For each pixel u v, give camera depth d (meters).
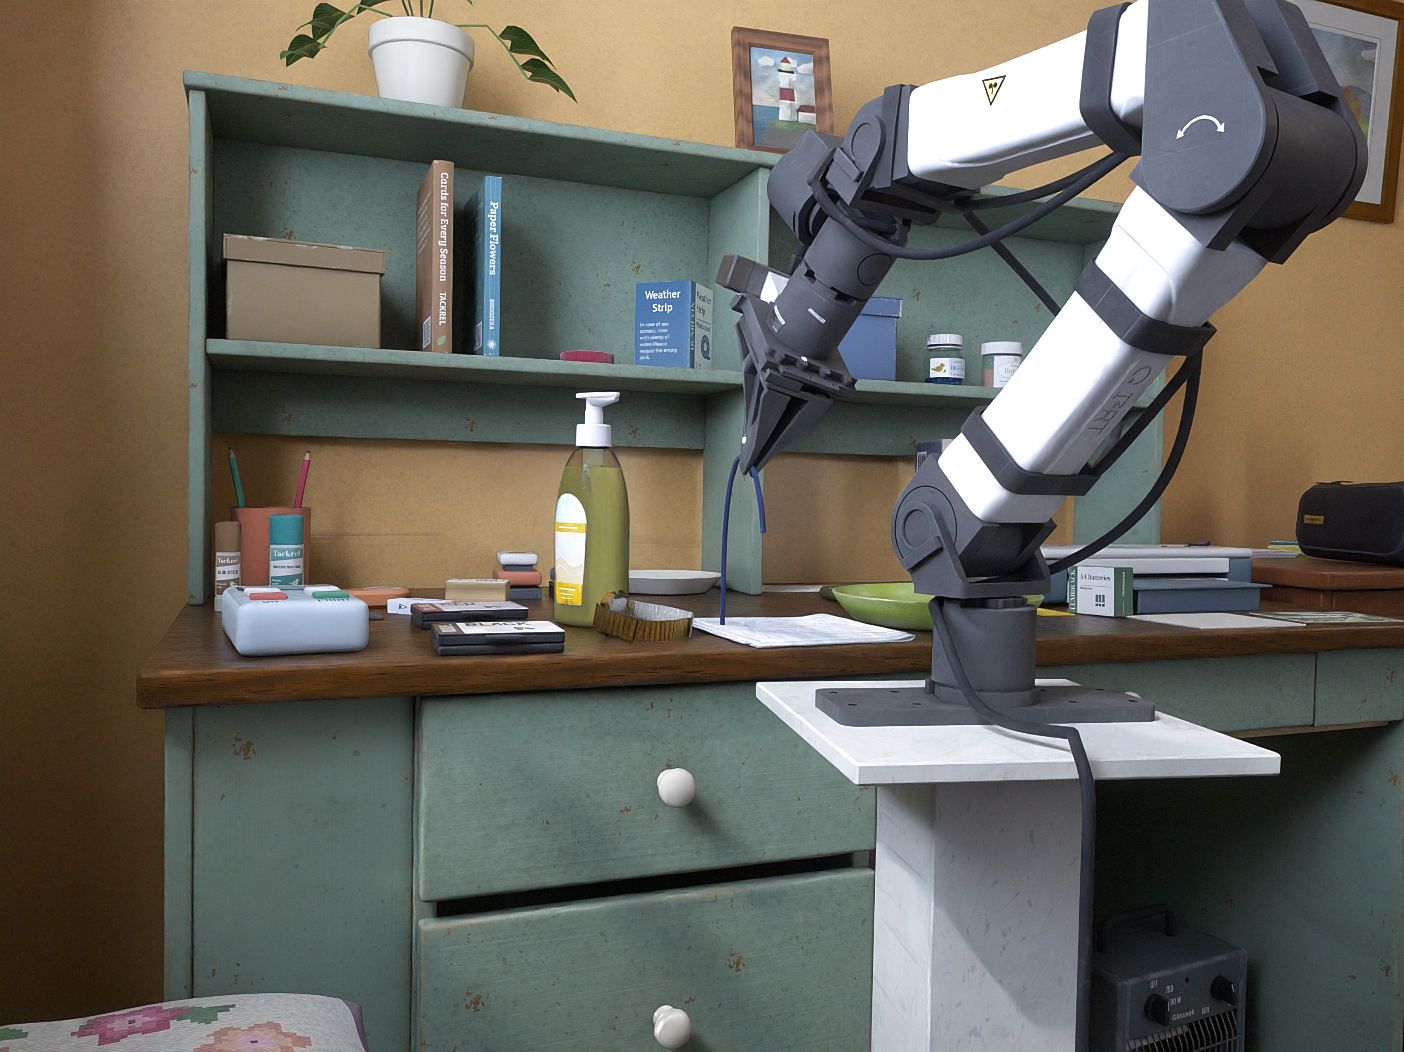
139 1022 0.635
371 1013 0.825
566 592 1.011
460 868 0.825
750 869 1.130
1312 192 0.523
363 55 1.358
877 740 0.603
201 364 1.123
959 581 0.648
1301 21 0.555
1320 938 1.316
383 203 1.337
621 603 0.960
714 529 1.468
